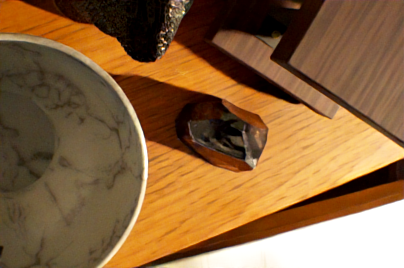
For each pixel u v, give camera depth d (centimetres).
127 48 23.4
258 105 40.4
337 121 42.5
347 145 43.1
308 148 42.3
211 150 38.3
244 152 37.1
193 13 37.8
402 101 28.3
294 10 33.8
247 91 40.0
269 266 57.6
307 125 41.8
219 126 37.3
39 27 35.3
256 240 56.7
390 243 61.3
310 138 42.1
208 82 39.1
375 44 27.3
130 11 23.3
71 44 36.0
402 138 28.7
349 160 43.5
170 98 38.6
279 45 27.9
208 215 41.2
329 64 27.0
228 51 36.9
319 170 42.9
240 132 36.7
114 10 23.6
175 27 24.2
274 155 41.6
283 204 42.7
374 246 60.7
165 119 38.8
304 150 42.2
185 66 38.4
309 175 42.8
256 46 37.3
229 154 37.7
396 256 61.9
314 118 41.9
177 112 38.9
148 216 40.0
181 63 38.3
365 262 60.9
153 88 38.1
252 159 37.2
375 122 28.1
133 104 38.0
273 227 59.0
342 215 59.2
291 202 42.8
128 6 23.3
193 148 39.3
